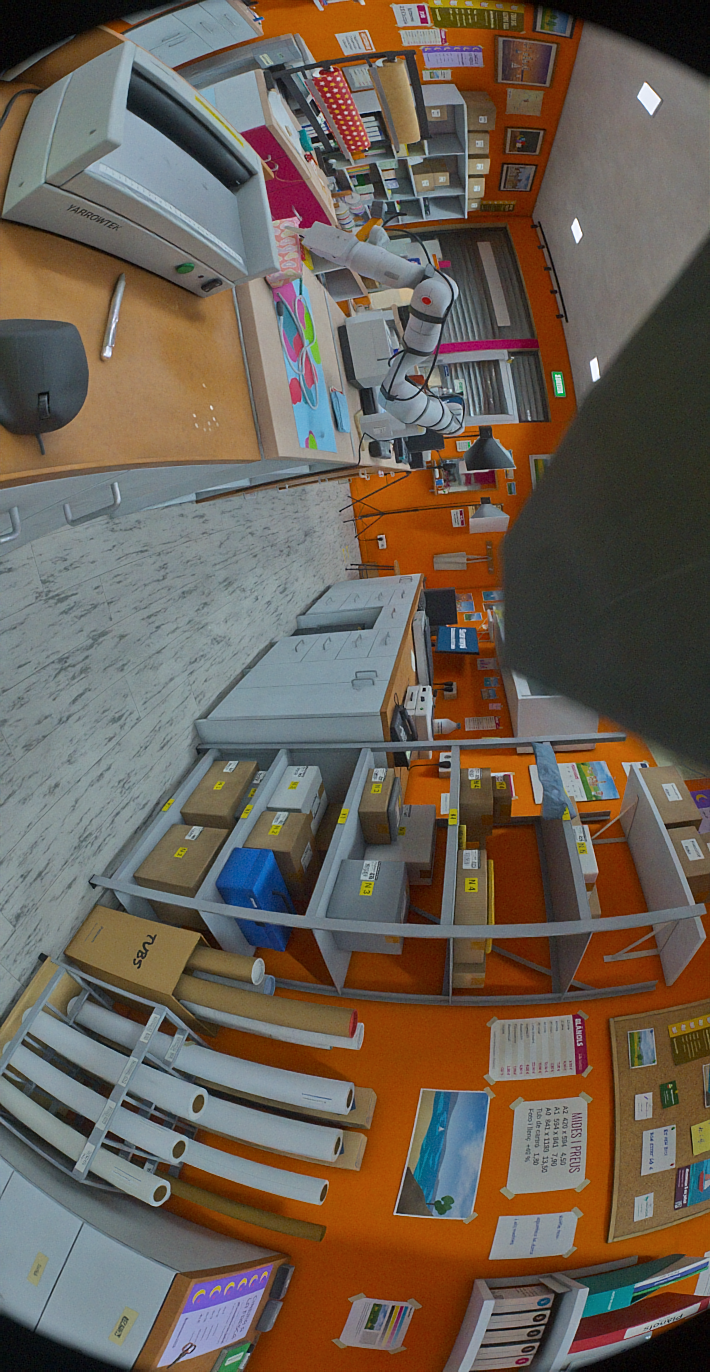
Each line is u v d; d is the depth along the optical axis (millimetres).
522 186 2246
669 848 1161
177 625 1891
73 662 1298
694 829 1216
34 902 1023
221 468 655
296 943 1475
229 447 567
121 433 354
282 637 3047
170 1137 563
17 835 1015
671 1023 847
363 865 1304
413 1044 1057
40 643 1159
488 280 3625
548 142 1362
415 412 894
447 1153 712
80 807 1282
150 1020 820
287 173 930
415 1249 440
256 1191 637
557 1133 681
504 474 4685
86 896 1239
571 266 2648
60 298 231
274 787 1728
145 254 286
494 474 4693
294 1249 458
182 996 995
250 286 529
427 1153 722
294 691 2059
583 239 2113
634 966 1087
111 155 125
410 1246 452
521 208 2726
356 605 3243
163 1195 445
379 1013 1176
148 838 1461
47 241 183
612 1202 410
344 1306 265
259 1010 937
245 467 1277
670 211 908
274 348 639
